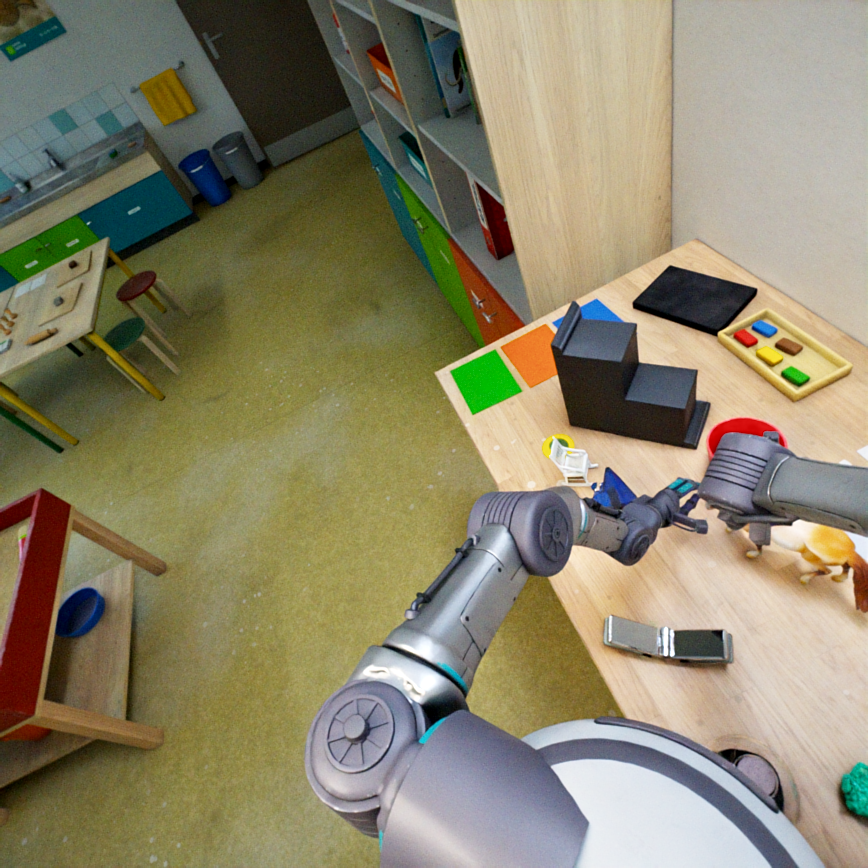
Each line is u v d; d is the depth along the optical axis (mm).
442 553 2012
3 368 2829
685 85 1069
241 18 4194
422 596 452
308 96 4668
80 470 3096
